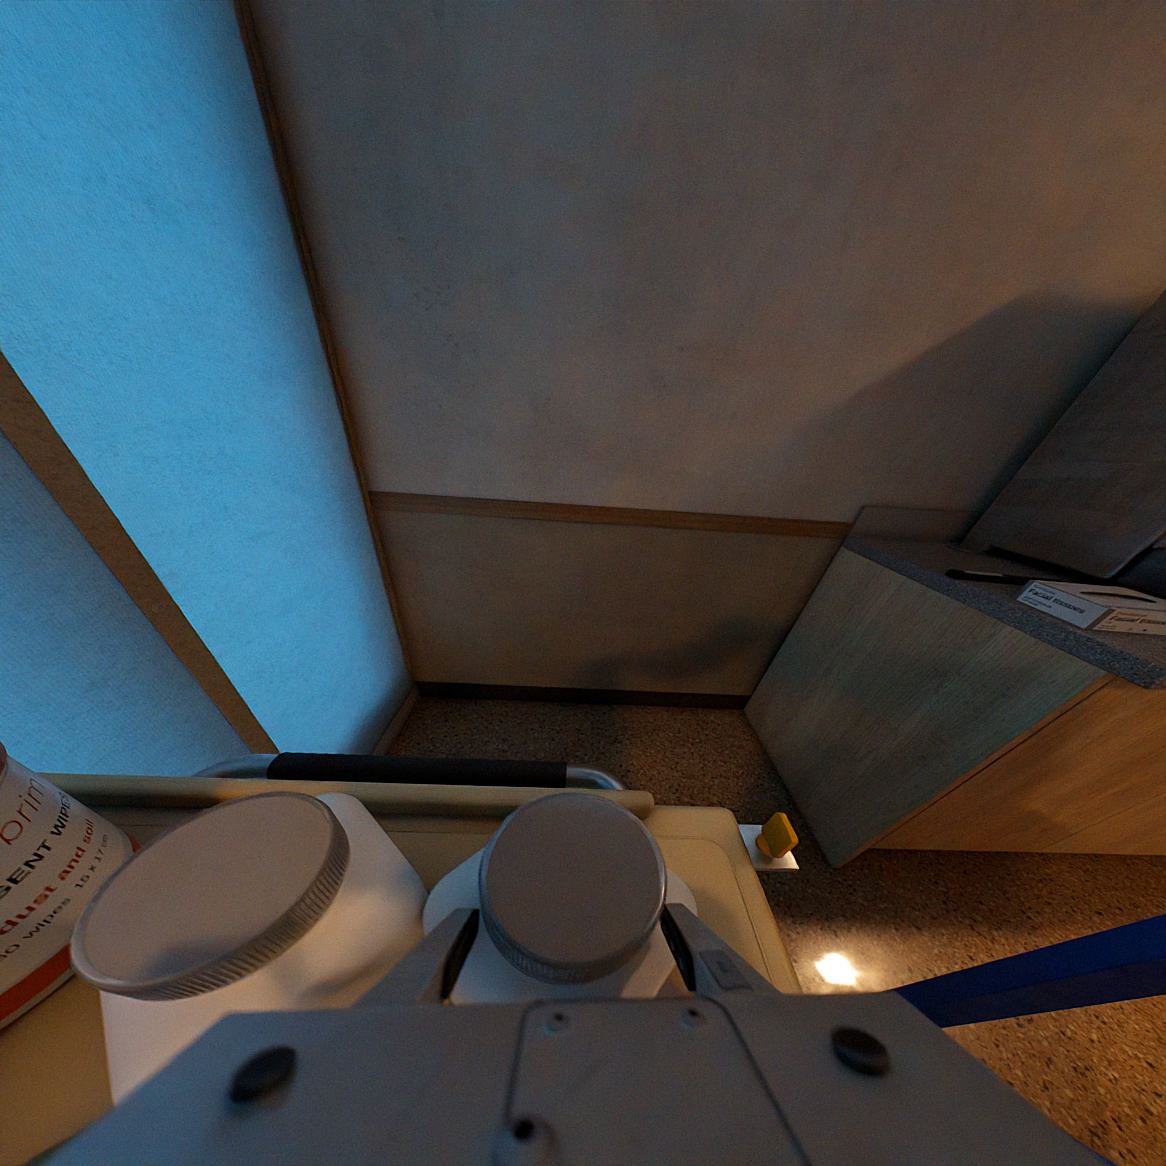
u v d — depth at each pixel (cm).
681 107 58.0
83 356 38.9
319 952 12.0
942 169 62.1
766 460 90.6
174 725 52.0
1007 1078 65.6
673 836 25.7
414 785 25.7
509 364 78.4
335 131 59.3
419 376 79.6
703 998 5.8
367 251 67.7
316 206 64.3
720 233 66.6
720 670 135.7
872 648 90.1
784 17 53.2
